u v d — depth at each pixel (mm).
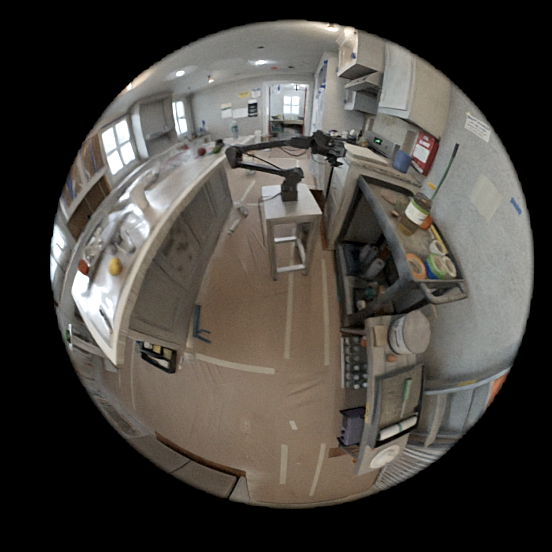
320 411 725
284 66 1165
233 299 1188
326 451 483
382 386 411
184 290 1019
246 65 911
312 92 2054
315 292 1257
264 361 938
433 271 418
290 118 4913
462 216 441
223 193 1548
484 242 291
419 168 686
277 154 3210
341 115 1423
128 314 222
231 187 2179
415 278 387
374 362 530
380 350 560
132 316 449
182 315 957
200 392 725
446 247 524
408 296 948
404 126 702
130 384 498
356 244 1357
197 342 955
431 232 592
